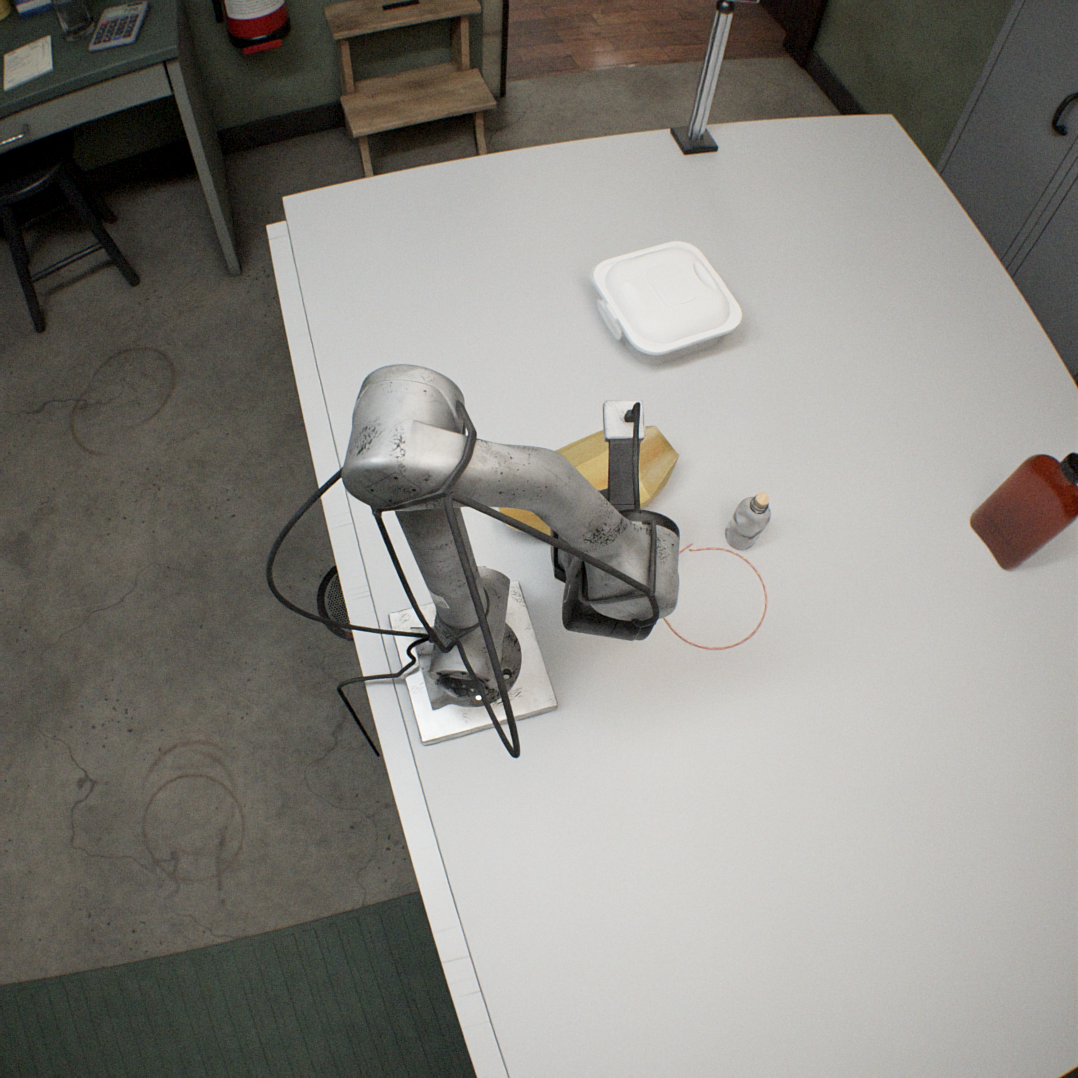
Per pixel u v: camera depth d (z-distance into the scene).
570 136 2.297
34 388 1.931
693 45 2.515
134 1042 1.387
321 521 1.816
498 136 2.287
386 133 2.283
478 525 1.049
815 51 2.413
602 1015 0.839
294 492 1.840
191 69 1.695
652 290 1.099
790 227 1.262
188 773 1.603
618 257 1.141
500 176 1.277
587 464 1.084
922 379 1.161
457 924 0.875
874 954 0.864
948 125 1.972
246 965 1.464
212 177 1.786
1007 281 1.252
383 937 1.498
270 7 1.708
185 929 1.487
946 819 0.924
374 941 1.494
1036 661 1.002
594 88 2.391
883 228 1.275
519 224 1.238
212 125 2.030
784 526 1.062
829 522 1.066
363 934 1.500
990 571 1.048
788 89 2.448
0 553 1.763
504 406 1.114
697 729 0.962
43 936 1.457
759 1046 0.825
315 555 1.787
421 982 1.469
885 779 0.943
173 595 1.742
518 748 0.600
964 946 0.865
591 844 0.910
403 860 1.560
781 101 2.418
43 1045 1.364
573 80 2.404
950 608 1.027
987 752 0.956
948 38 1.819
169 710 1.649
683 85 2.419
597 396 1.125
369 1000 1.451
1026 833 0.916
